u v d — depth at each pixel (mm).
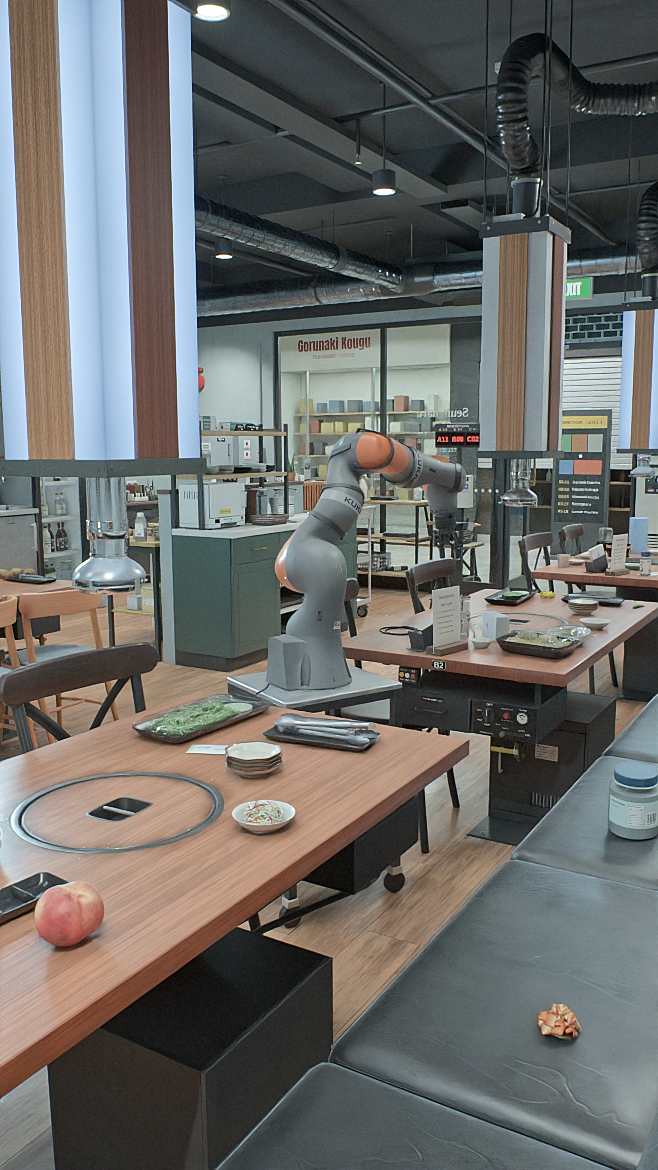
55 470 1538
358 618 7663
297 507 7175
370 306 8904
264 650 6214
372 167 5218
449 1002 1592
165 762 2013
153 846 1587
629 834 2235
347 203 6193
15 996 1149
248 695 2820
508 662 2927
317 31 3453
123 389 1511
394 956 2584
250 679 2904
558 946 1768
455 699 3030
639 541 5784
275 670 2812
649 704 3454
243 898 1407
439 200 6121
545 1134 1305
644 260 5057
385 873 3091
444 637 3069
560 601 4061
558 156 5397
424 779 1958
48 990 1163
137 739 2172
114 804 1802
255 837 1625
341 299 7617
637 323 5133
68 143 1438
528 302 3281
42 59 1432
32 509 7875
